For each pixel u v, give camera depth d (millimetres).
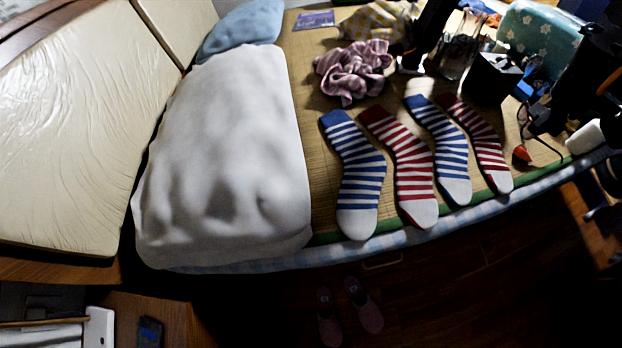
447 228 274
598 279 238
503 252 578
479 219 273
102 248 230
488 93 354
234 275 471
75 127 214
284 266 287
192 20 654
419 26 358
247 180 251
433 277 603
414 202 295
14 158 105
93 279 209
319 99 470
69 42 183
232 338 321
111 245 251
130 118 356
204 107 334
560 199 603
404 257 667
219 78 361
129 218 342
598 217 479
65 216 175
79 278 183
